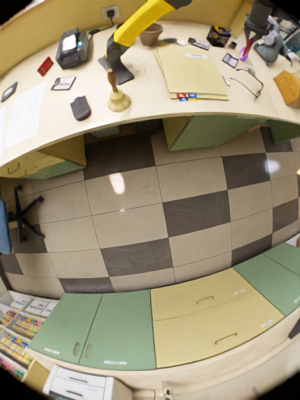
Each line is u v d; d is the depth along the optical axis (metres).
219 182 1.212
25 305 0.899
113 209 1.176
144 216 1.193
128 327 0.710
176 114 0.445
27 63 0.365
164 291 1.073
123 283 1.220
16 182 1.103
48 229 1.152
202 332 0.578
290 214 1.292
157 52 0.404
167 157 1.176
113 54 0.304
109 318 0.800
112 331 0.671
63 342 0.503
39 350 0.358
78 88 0.407
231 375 0.342
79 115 0.392
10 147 0.401
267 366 0.268
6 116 0.386
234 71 0.432
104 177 1.158
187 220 1.214
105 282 1.210
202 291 0.966
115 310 0.890
